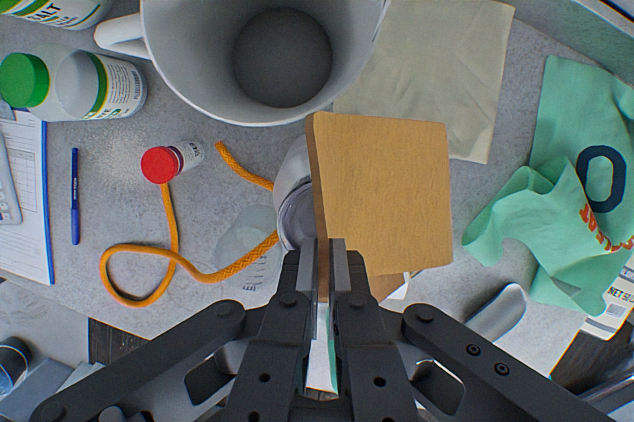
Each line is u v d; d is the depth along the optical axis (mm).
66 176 400
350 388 56
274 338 75
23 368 1547
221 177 387
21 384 1386
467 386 61
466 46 327
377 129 136
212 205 397
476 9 312
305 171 182
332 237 133
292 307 86
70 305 457
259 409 52
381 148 138
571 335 421
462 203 378
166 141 380
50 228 423
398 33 329
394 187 143
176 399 69
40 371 1515
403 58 336
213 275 309
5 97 209
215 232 407
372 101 350
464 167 366
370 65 340
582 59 320
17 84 206
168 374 66
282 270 113
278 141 372
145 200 401
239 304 88
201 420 1484
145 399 62
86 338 1561
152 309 445
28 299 1528
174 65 191
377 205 143
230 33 316
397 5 321
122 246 410
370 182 140
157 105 369
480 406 59
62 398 56
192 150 342
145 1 163
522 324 419
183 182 392
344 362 67
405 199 145
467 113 345
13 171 400
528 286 402
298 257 120
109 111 307
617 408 1231
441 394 74
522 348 431
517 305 399
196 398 78
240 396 54
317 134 115
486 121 341
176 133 377
